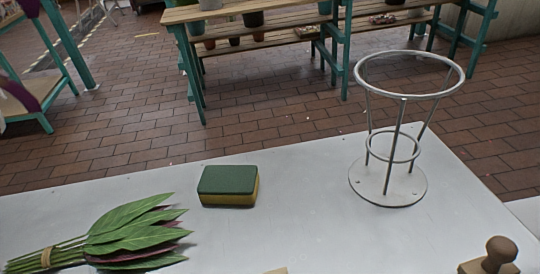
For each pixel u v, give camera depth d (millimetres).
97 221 487
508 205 687
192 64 2219
